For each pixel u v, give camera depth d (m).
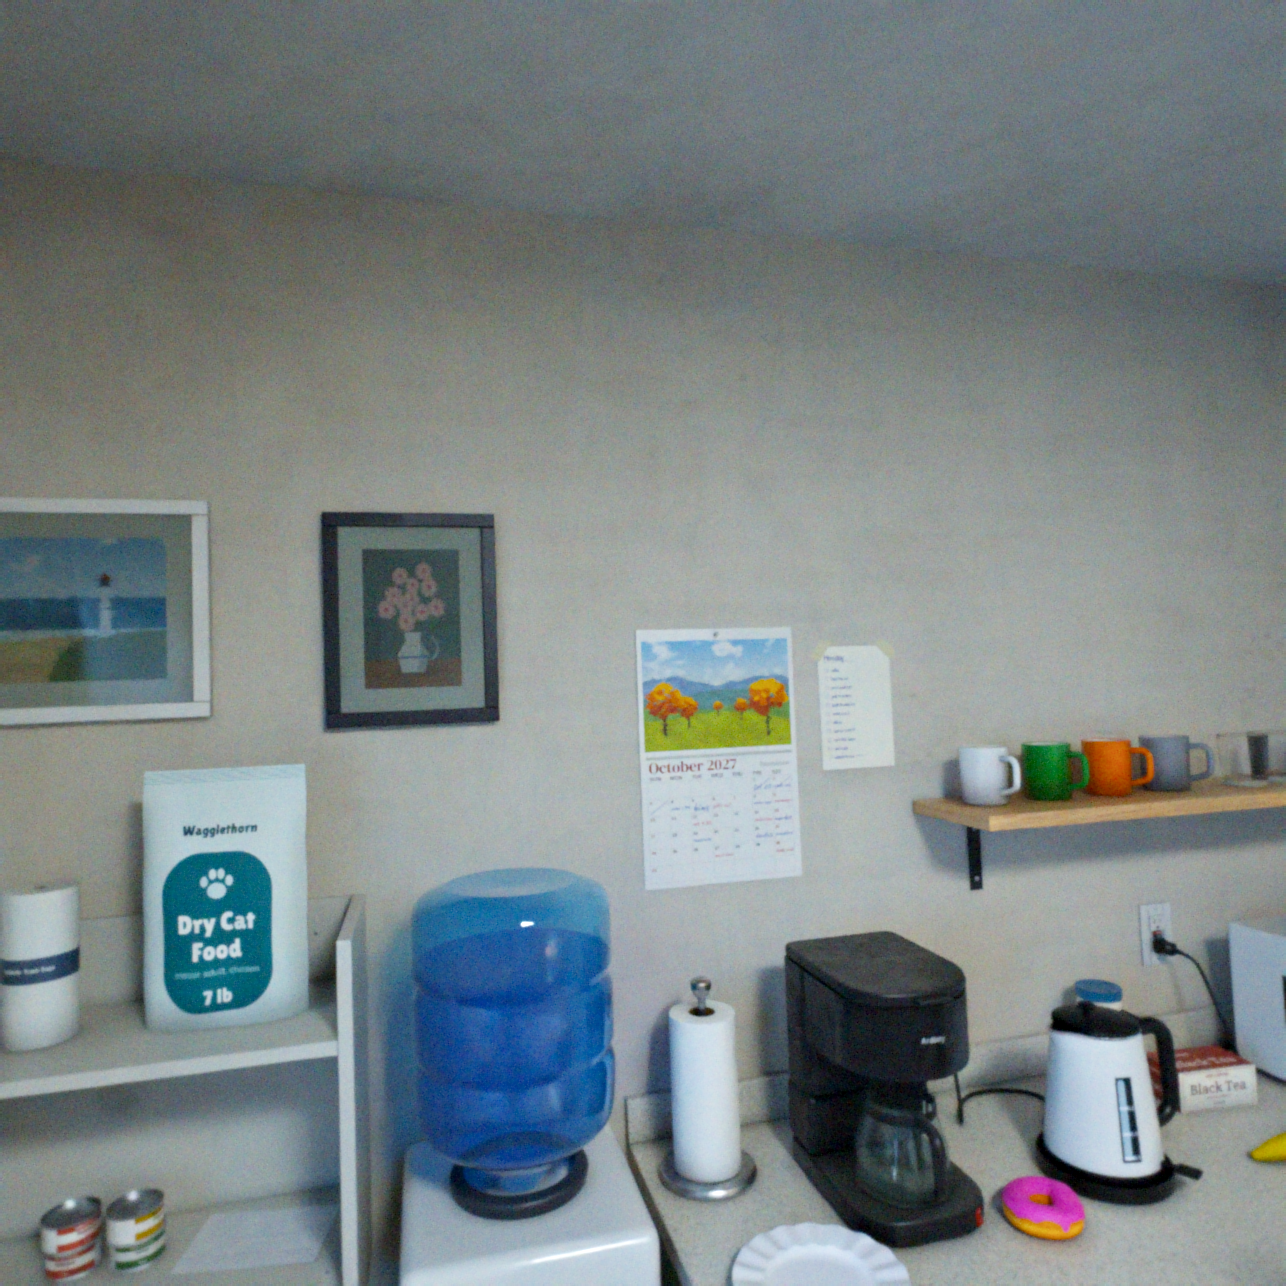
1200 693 1.737
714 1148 1.258
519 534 1.423
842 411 1.578
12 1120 1.196
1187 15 1.071
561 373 1.455
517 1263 1.018
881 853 1.549
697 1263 1.101
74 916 1.123
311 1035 1.089
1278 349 1.834
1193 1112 1.430
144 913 1.148
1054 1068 1.271
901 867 1.557
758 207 1.470
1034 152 1.342
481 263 1.432
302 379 1.354
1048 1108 1.283
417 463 1.389
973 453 1.640
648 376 1.492
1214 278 1.802
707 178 1.380
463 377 1.415
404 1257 1.034
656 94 1.180
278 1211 1.228
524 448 1.433
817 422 1.564
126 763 1.265
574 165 1.333
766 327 1.550
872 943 1.331
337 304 1.373
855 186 1.418
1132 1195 1.186
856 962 1.244
